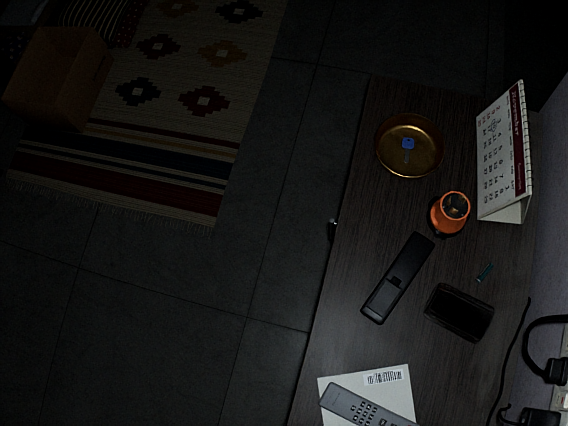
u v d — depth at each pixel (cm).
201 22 174.5
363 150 85.7
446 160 83.7
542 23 162.3
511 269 76.8
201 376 136.5
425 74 159.1
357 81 160.5
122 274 148.0
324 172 151.7
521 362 73.8
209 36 171.9
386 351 75.1
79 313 145.5
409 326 75.9
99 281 148.1
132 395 136.3
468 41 161.9
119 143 161.9
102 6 165.8
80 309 145.9
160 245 149.7
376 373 74.1
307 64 164.3
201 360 137.9
